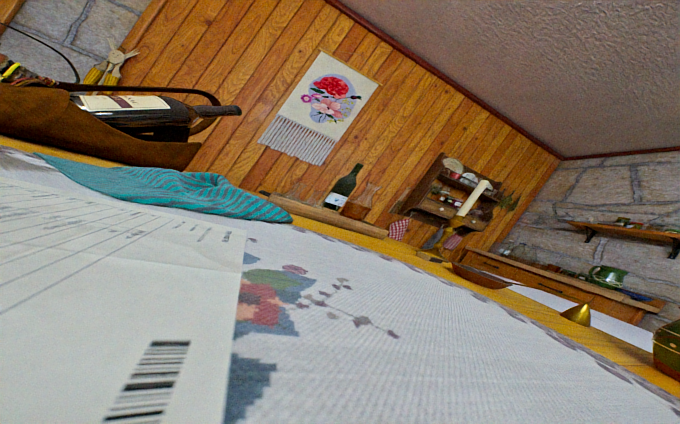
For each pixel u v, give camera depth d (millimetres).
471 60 1312
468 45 1221
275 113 1261
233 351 66
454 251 1907
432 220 1741
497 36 1118
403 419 62
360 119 1420
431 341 114
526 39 1085
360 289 155
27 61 955
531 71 1252
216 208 226
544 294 889
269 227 262
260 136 1265
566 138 1740
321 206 723
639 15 854
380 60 1368
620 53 1008
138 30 1012
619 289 1178
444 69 1451
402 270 270
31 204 117
